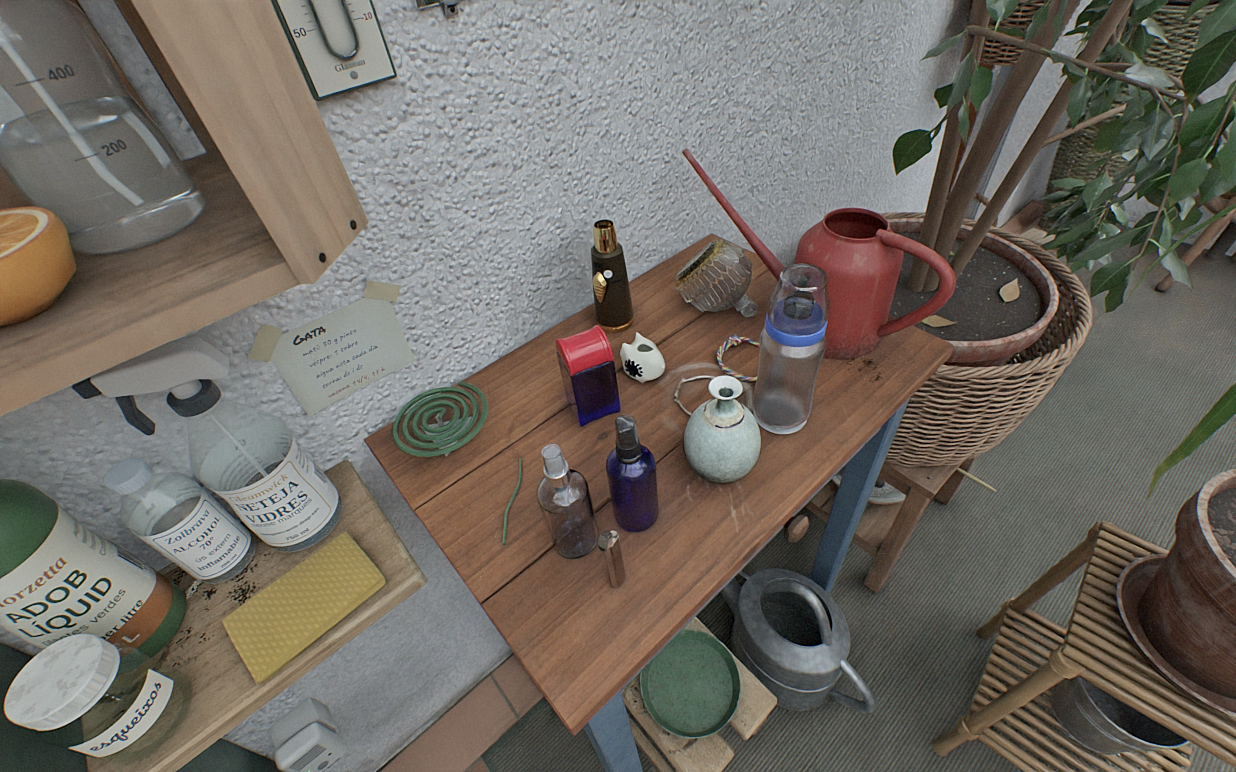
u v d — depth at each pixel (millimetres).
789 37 828
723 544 520
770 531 531
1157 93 476
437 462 616
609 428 631
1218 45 375
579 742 1068
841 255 604
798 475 567
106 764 450
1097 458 1420
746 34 766
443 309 655
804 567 1278
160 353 429
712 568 504
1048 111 699
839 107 1010
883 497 1195
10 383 251
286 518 537
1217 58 380
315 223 310
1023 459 1435
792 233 1119
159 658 508
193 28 234
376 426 674
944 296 577
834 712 1070
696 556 514
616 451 479
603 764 721
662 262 859
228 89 252
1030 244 978
